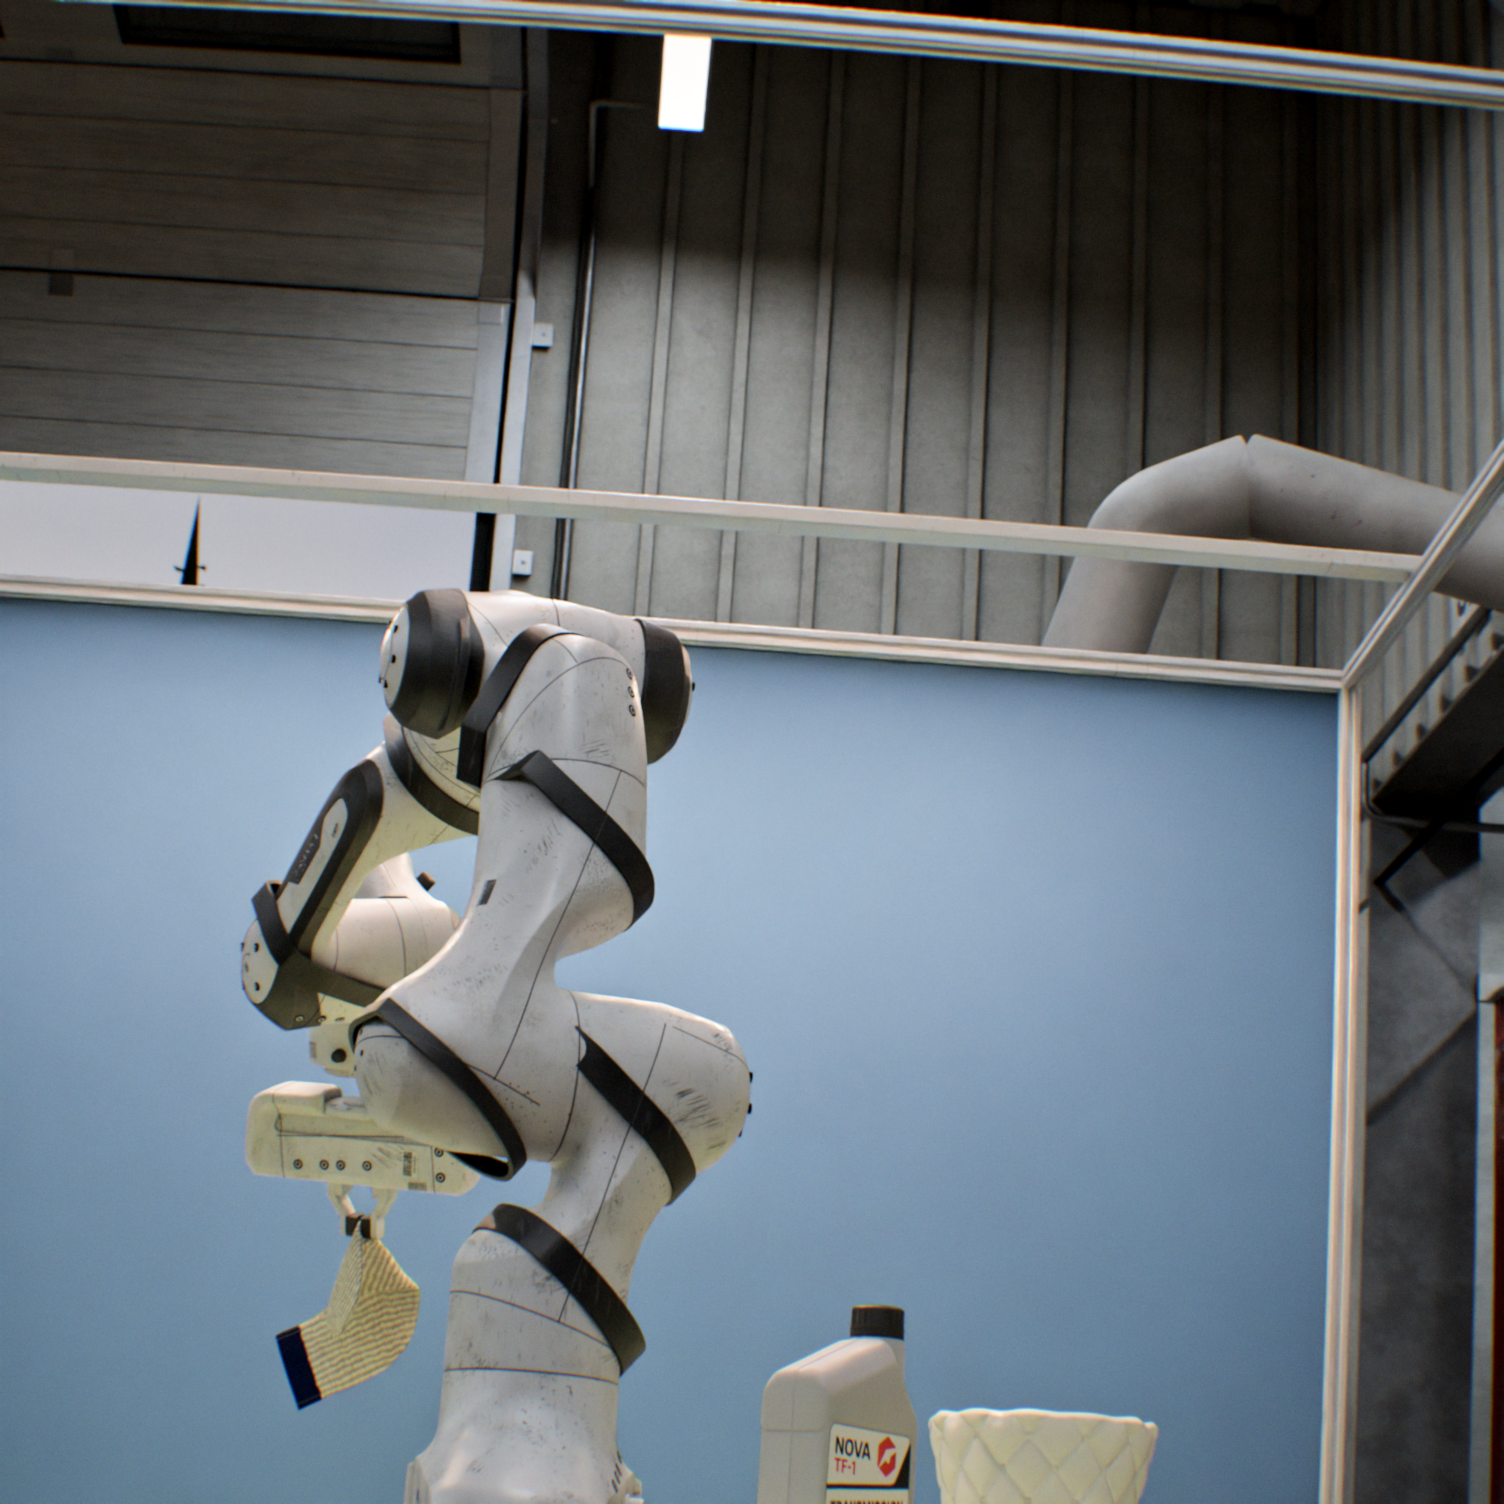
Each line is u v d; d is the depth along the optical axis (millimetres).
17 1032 3210
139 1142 3185
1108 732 3335
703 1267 3171
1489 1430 7417
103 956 3235
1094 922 3279
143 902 3251
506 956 2024
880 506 7988
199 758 3294
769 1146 3206
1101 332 8146
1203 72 2113
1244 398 8116
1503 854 7804
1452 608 6564
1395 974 7076
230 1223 3166
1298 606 7971
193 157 7821
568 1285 1971
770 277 8142
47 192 7868
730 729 3322
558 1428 1936
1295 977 3271
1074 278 8183
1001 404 8078
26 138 7797
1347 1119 3212
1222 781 3325
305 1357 2659
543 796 2080
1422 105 7175
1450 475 6733
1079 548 3051
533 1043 2004
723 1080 2046
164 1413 3112
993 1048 3241
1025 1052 3240
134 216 7899
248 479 3028
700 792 3303
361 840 2401
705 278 8133
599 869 2067
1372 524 4381
